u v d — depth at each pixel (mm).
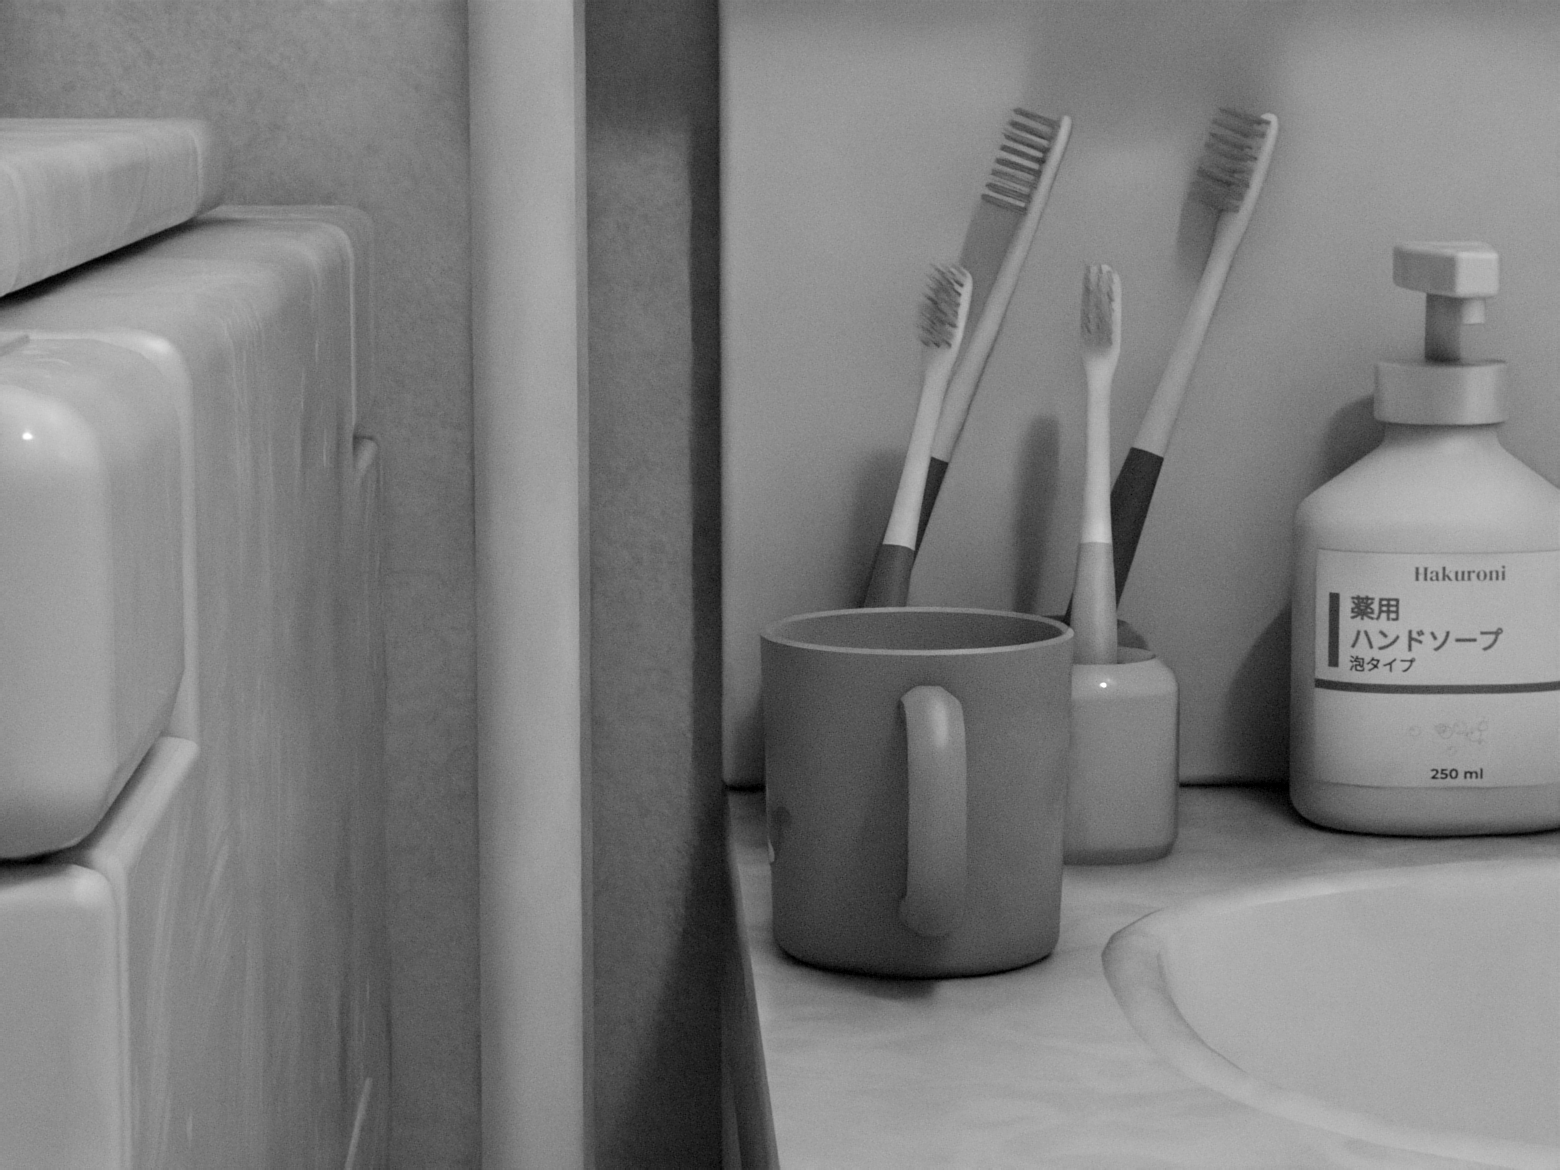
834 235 1099
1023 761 890
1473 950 998
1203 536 1112
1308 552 1053
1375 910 988
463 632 1134
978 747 884
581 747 1109
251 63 1113
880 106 1095
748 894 983
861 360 1103
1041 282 1102
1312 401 1108
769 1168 759
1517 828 1049
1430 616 1039
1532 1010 1003
